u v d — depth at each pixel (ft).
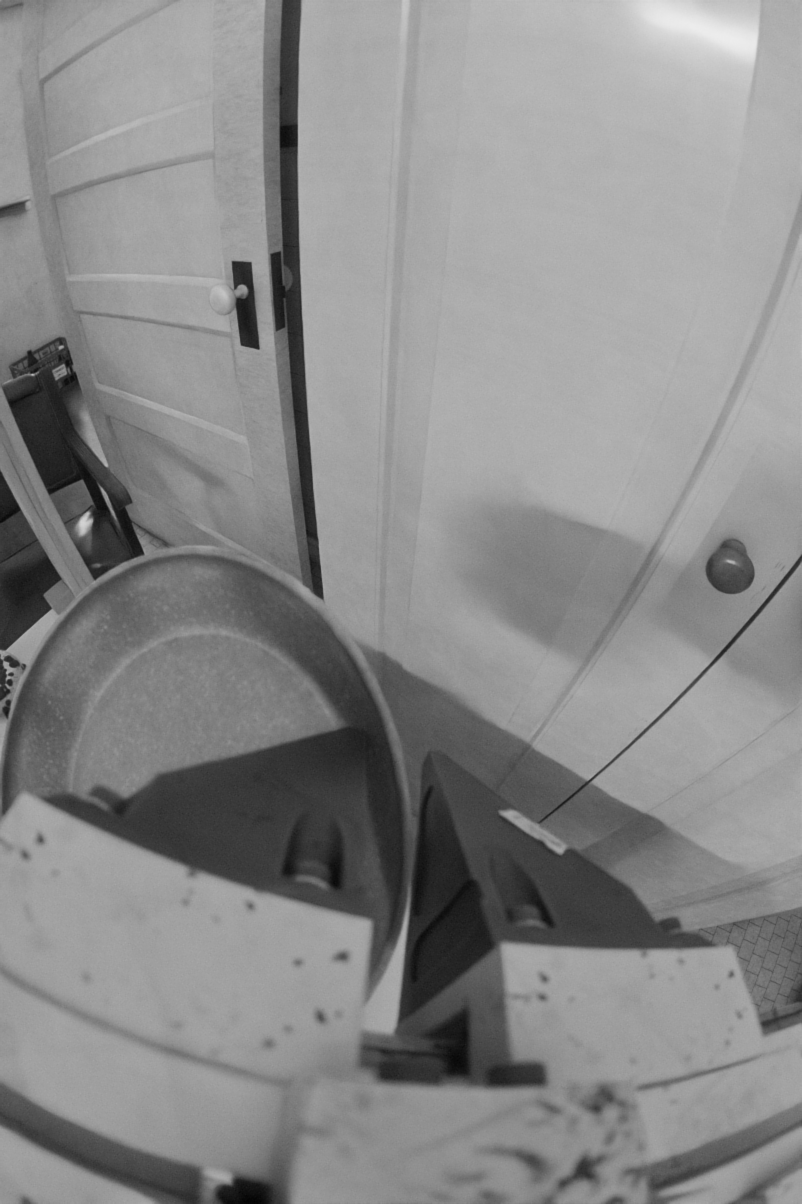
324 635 0.389
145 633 0.489
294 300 3.100
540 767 2.083
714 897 2.003
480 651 1.781
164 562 0.444
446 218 0.818
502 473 1.213
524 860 0.241
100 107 1.563
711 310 0.665
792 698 1.055
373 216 0.884
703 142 0.442
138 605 0.476
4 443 1.106
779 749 1.198
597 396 0.925
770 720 1.147
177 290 2.497
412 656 2.089
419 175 0.779
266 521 3.760
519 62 0.480
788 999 2.528
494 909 0.190
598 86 0.456
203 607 0.467
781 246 0.505
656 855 2.025
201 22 1.014
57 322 7.529
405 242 0.923
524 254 0.793
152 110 1.534
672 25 0.281
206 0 0.888
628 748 1.632
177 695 0.465
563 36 0.398
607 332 0.816
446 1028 0.172
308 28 0.533
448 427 1.212
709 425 0.830
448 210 0.801
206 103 1.425
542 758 2.021
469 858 0.229
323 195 0.894
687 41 0.295
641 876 2.267
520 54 0.464
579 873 0.240
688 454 0.900
